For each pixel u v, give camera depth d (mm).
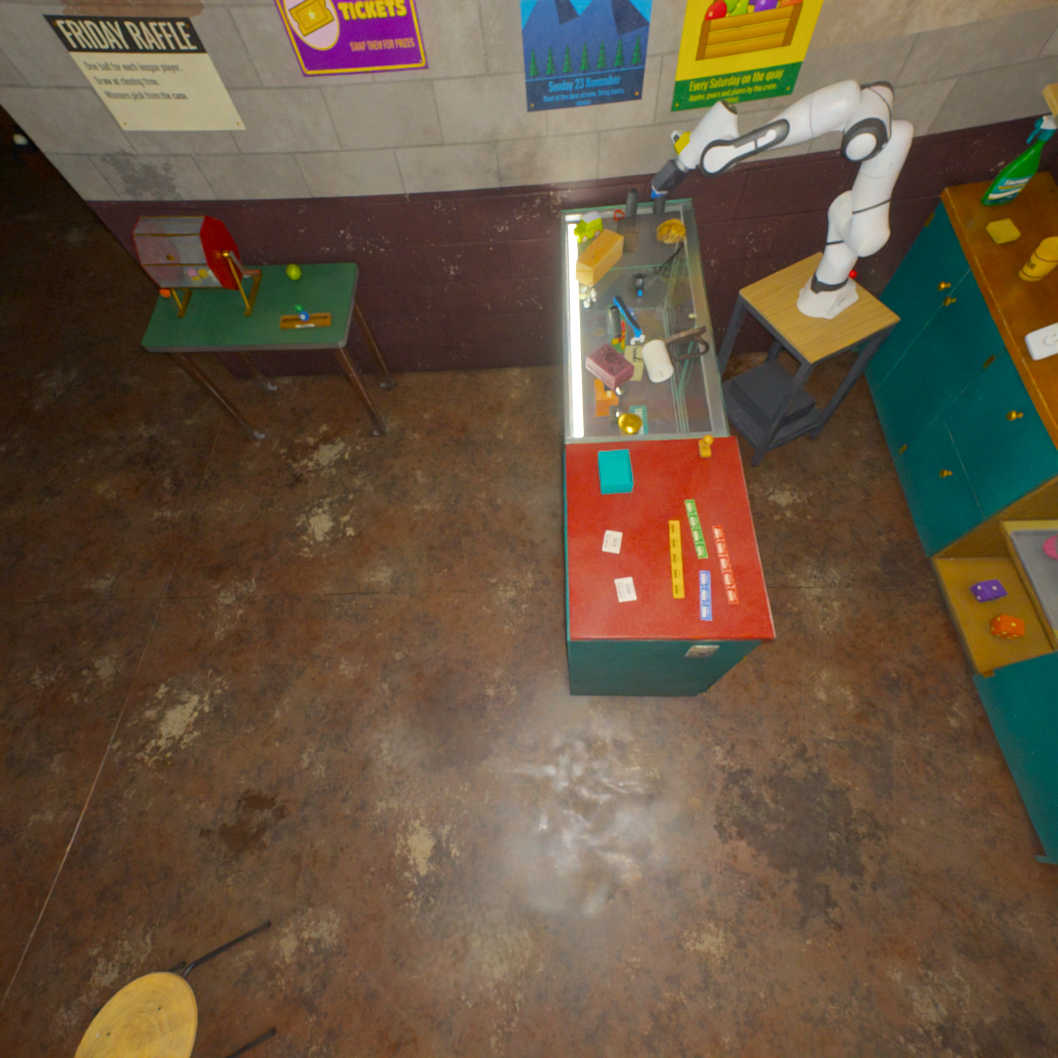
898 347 2698
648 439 1899
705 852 2173
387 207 2490
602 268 2219
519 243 2623
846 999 1979
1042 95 2186
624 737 2369
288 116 2207
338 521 2966
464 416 3209
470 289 2851
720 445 1860
